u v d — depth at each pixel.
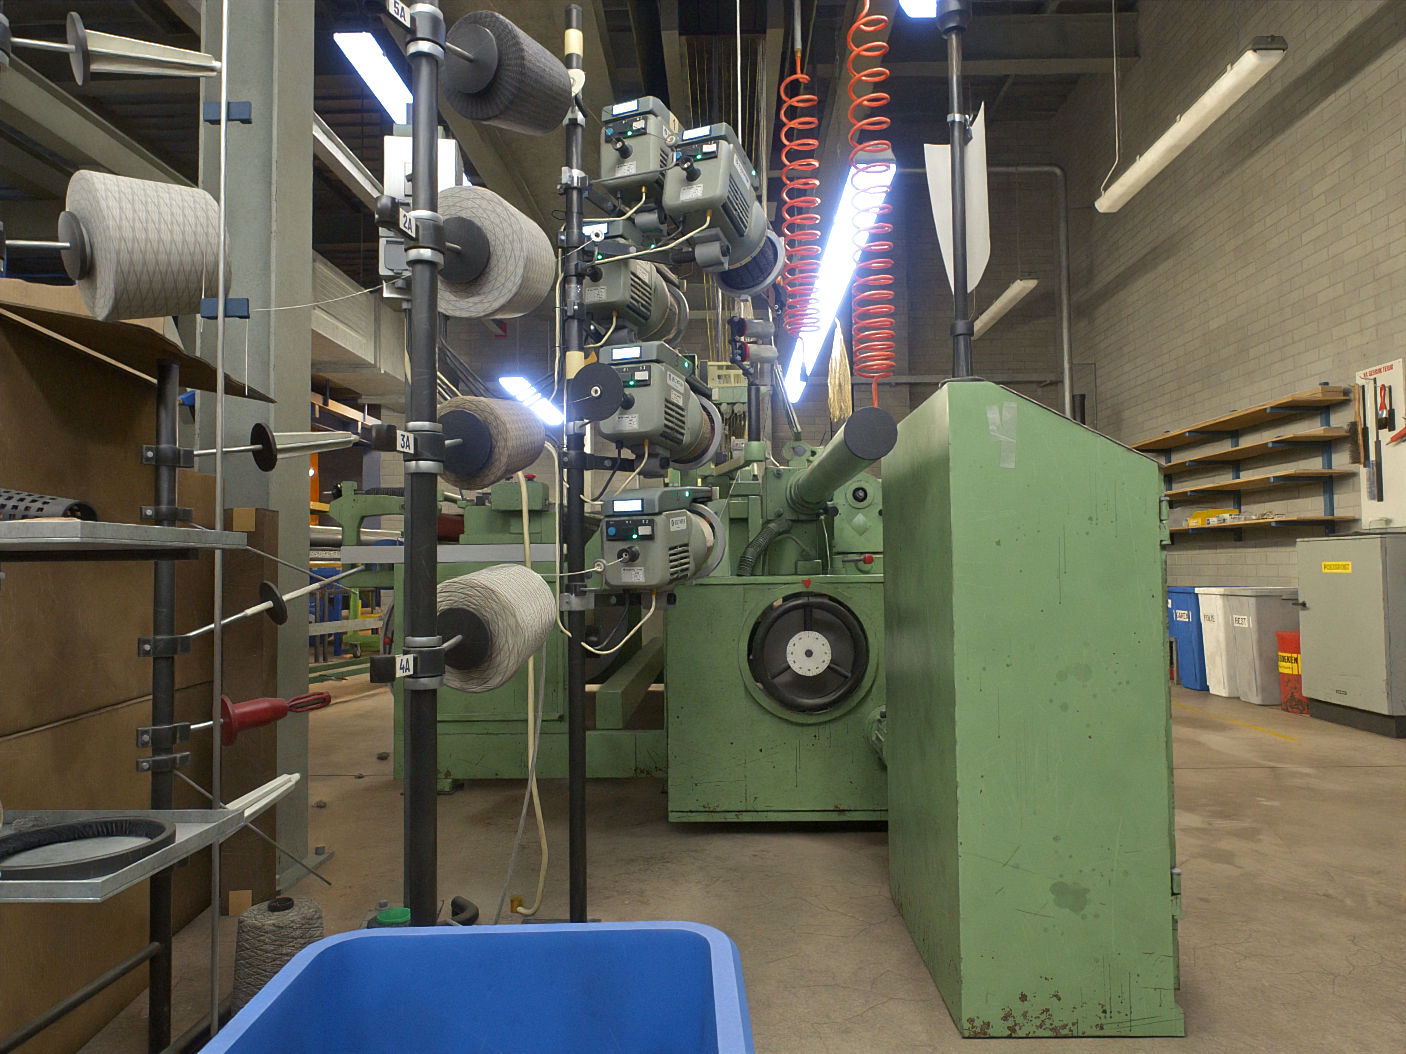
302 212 2.395
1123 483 1.482
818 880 2.197
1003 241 8.876
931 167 1.585
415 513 1.041
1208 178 6.010
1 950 1.256
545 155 5.137
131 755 1.609
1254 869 2.232
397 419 8.907
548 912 2.011
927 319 8.856
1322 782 3.100
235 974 1.421
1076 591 1.475
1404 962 1.702
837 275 3.720
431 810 1.031
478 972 0.537
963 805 1.464
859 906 2.025
